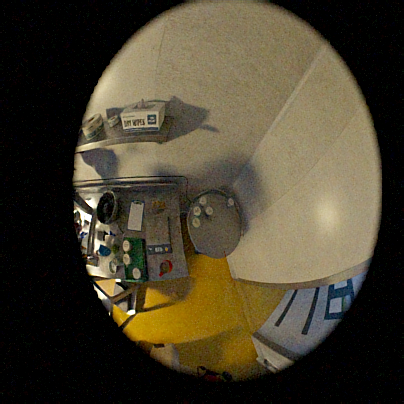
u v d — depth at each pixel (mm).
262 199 846
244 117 562
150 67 139
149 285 637
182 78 262
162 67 173
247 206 1039
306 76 279
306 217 464
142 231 468
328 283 197
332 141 266
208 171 881
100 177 250
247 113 541
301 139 472
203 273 1155
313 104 322
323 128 305
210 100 410
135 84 146
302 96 377
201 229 746
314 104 315
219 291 1087
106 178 309
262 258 807
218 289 1101
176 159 630
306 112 389
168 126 330
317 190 396
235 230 895
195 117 458
